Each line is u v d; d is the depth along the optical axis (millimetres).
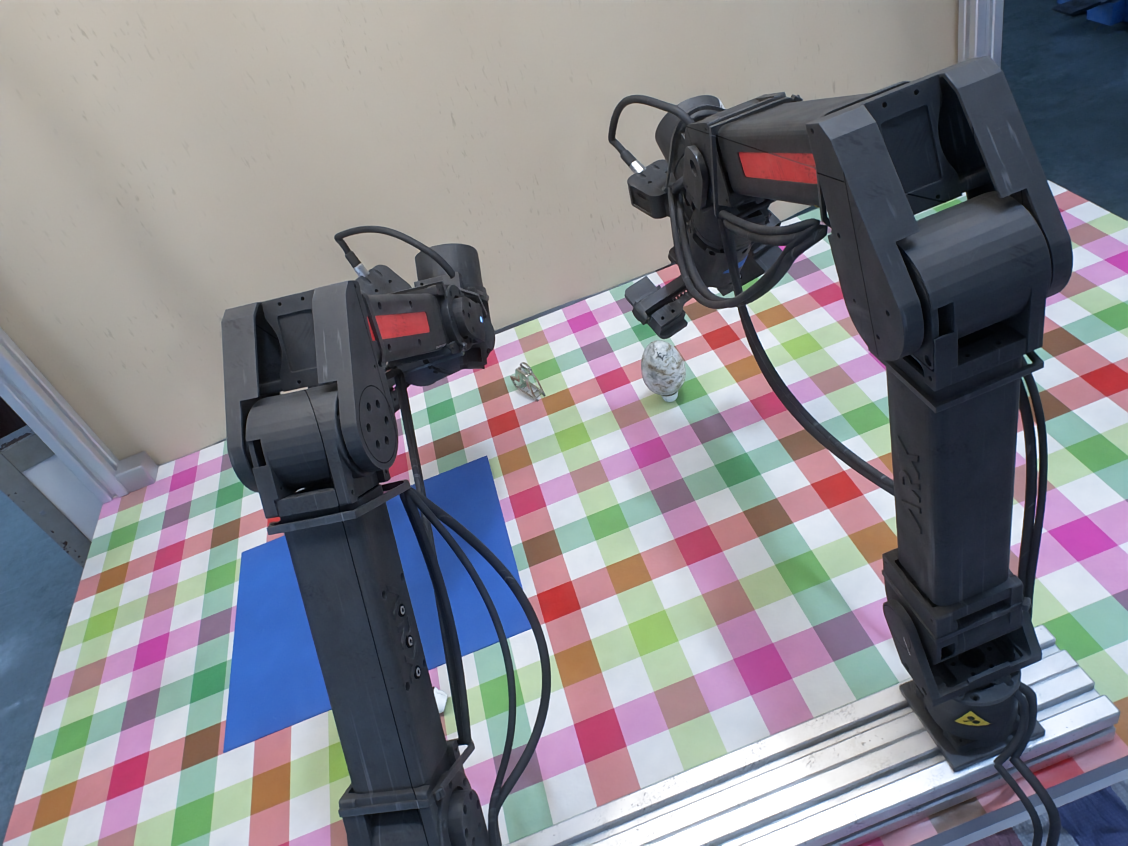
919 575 523
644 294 759
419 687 532
